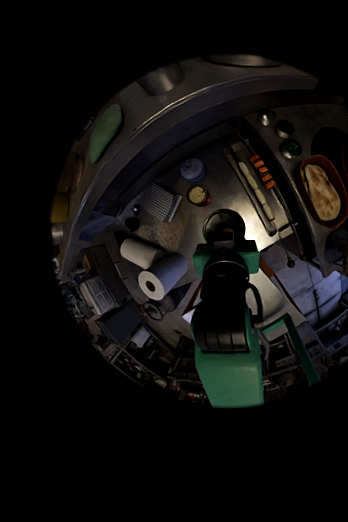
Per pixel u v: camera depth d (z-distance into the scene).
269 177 0.412
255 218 0.511
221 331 0.070
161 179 0.521
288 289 1.380
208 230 0.334
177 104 0.067
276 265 1.356
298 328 1.226
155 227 0.550
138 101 0.063
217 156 0.492
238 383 0.052
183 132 0.356
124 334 0.931
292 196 0.558
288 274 1.358
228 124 0.399
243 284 0.122
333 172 0.327
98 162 0.074
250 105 0.326
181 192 0.522
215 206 0.518
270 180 0.418
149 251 0.466
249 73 0.053
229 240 0.176
